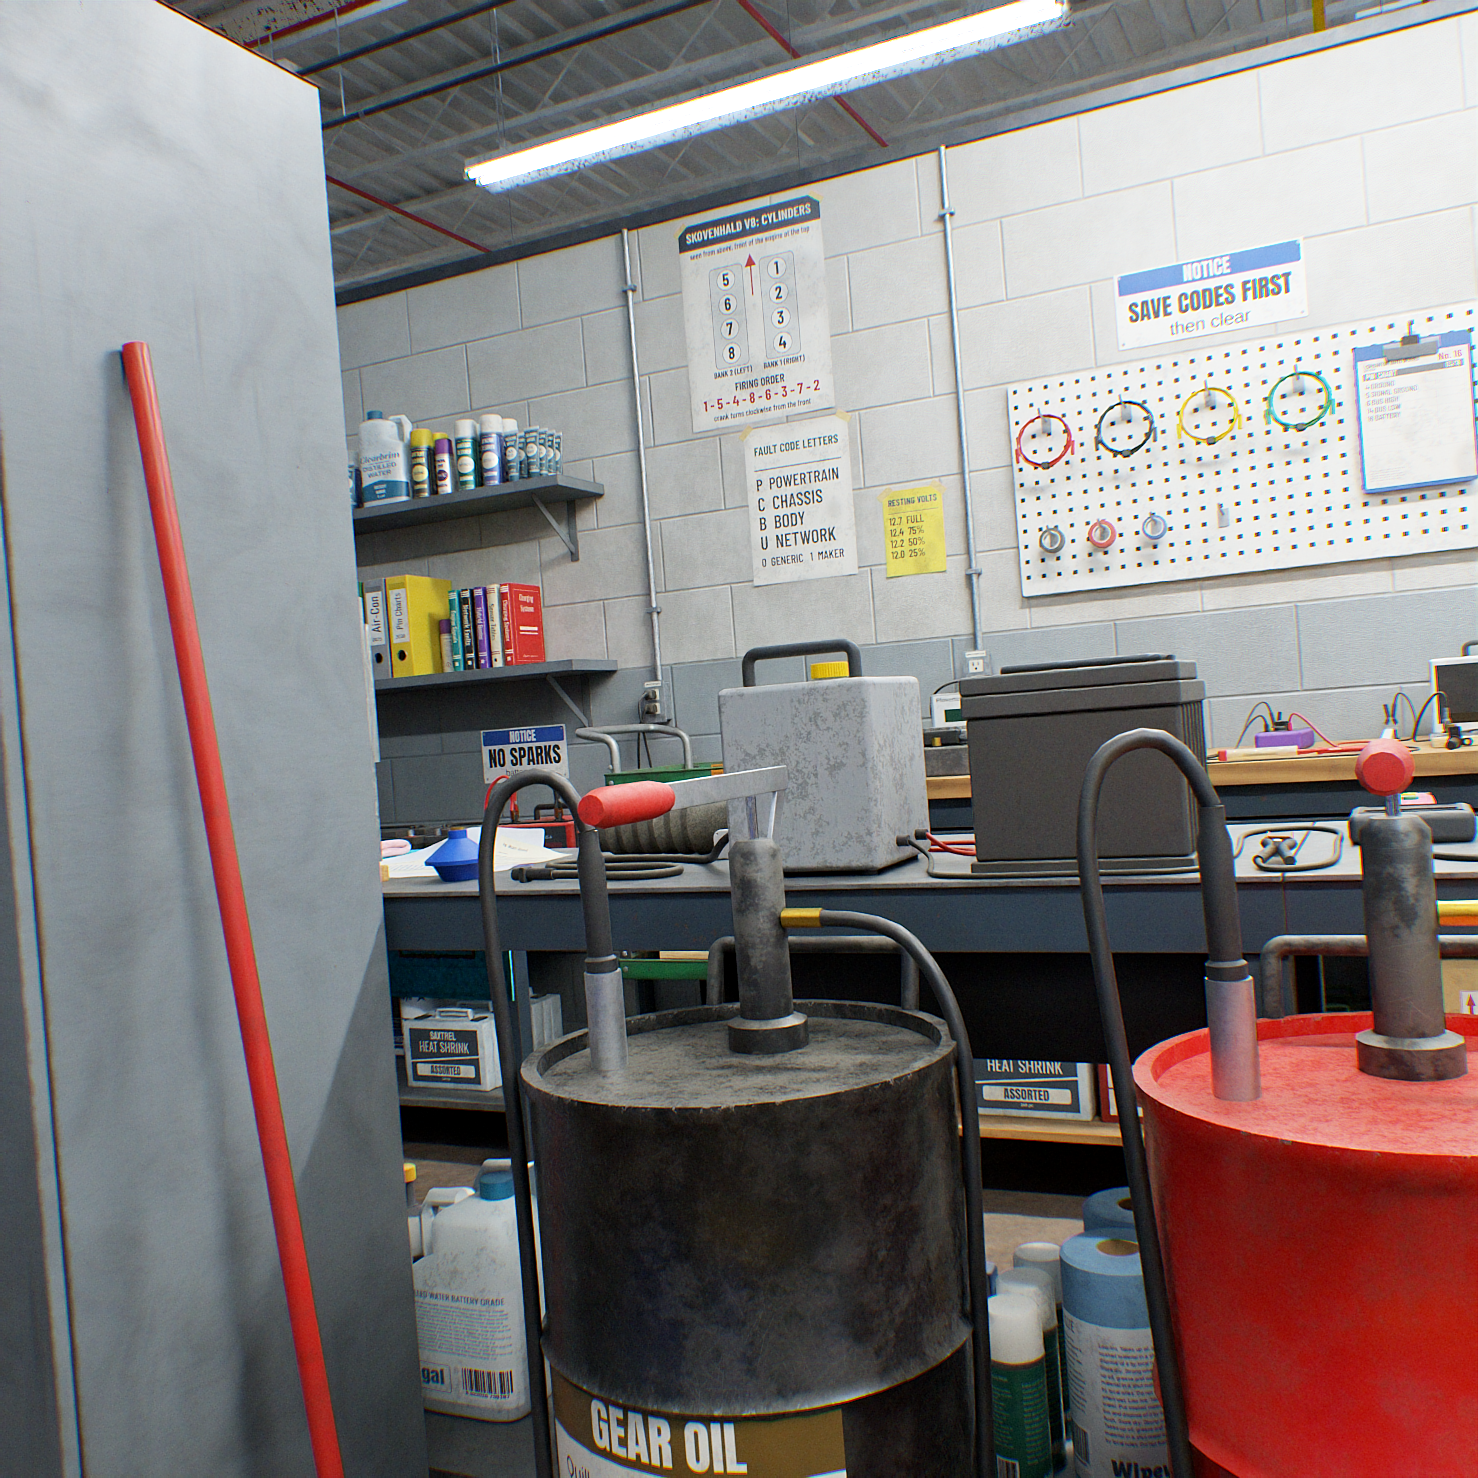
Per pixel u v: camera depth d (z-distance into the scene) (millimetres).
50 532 1223
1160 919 1224
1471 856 1163
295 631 1486
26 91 1230
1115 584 3321
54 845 1207
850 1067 1124
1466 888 1118
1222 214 3199
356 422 4331
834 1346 1003
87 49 1292
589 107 8332
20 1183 1186
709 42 8670
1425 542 3028
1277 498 3155
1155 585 3300
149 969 1288
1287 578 3172
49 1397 1182
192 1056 1327
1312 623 3153
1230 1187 863
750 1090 1077
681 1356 1004
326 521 1541
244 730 1412
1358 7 7821
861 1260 1013
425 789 4276
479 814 4191
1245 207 3177
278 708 1457
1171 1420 913
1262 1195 843
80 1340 1199
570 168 5538
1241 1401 868
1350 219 3083
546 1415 1125
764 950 1200
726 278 3753
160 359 1346
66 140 1265
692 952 3323
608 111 9524
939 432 3515
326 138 9606
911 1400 1033
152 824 1302
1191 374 3225
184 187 1387
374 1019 1559
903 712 1470
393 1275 1560
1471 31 2965
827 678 1501
